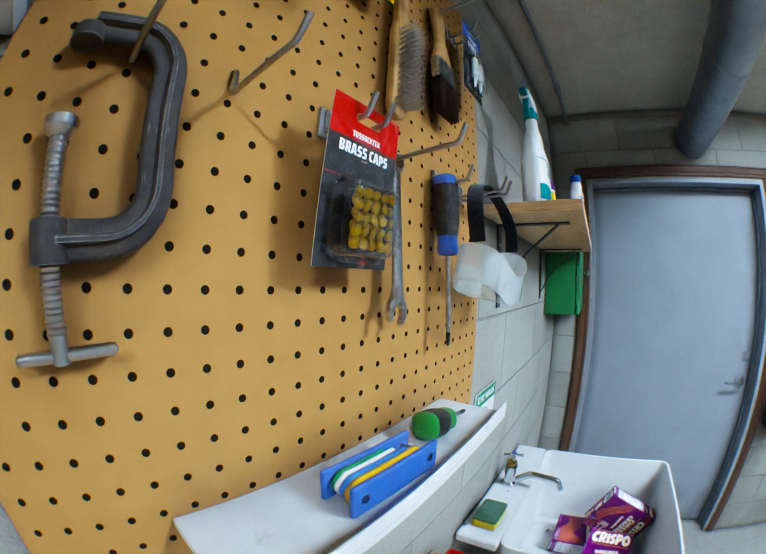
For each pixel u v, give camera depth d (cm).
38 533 5.6
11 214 8.1
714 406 102.1
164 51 12.6
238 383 19.9
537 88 132.4
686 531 84.3
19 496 5.7
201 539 13.1
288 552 13.9
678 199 124.2
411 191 37.0
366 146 24.2
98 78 11.0
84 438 10.8
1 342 7.5
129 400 13.7
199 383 17.5
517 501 70.2
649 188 132.5
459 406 40.5
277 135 22.2
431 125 41.1
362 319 30.4
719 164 98.7
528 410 114.7
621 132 133.7
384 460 22.7
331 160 21.6
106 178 12.7
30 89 7.5
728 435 91.5
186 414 16.6
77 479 9.7
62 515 7.8
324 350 26.5
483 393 65.1
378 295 32.3
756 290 91.8
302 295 24.6
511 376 85.9
